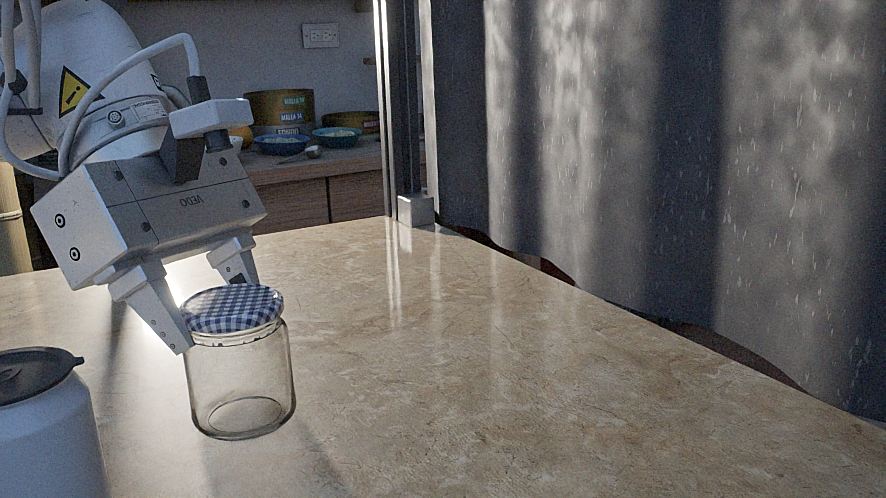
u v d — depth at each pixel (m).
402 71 0.921
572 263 0.717
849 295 0.442
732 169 0.541
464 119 0.881
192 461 0.427
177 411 0.486
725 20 0.521
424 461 0.422
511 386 0.508
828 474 0.393
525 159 0.775
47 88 0.420
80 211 0.393
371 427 0.460
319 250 0.842
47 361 0.321
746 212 0.535
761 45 0.497
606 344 0.570
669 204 0.589
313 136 2.073
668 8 0.550
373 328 0.615
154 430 0.462
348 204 1.764
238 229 0.503
